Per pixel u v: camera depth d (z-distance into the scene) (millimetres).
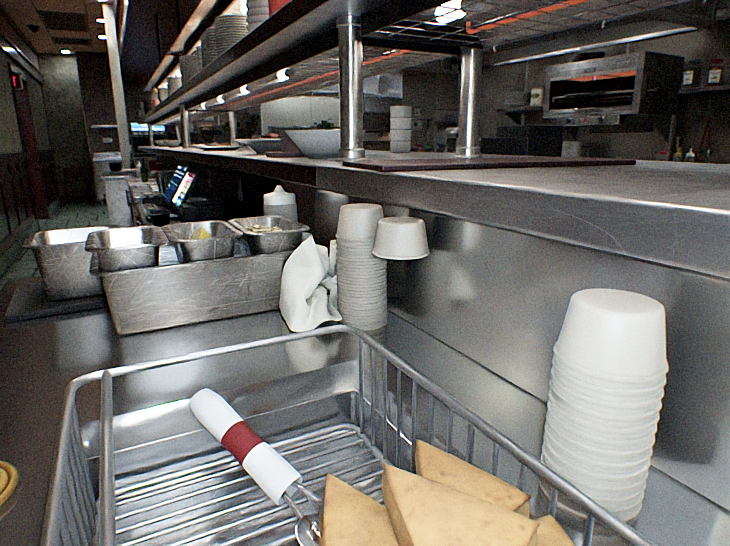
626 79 3948
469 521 241
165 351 636
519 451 334
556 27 889
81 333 697
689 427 368
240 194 2404
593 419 327
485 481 316
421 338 673
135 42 5784
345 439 603
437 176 592
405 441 514
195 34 2439
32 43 8149
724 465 348
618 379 311
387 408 544
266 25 1152
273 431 575
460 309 612
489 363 575
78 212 8451
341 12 915
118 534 436
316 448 586
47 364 598
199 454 537
